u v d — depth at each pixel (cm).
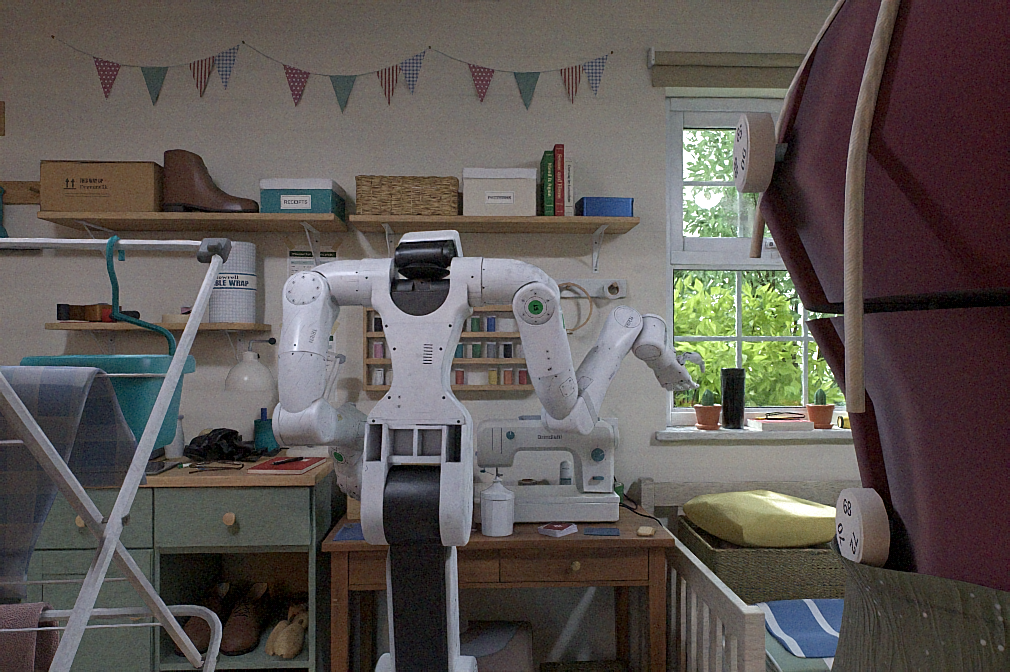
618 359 170.6
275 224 227.5
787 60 245.7
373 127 244.3
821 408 250.3
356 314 243.5
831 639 165.0
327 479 209.7
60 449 66.0
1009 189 22.5
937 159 23.8
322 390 144.8
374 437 150.4
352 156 243.9
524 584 191.0
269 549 193.6
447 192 224.6
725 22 249.9
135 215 217.0
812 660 158.8
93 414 71.3
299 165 243.1
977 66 22.6
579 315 246.9
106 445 71.3
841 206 28.2
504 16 246.5
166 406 65.9
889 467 31.6
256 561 238.7
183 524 190.7
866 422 33.2
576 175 247.2
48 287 239.1
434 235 157.2
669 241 260.6
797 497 244.3
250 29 242.7
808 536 202.5
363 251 243.8
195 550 192.7
